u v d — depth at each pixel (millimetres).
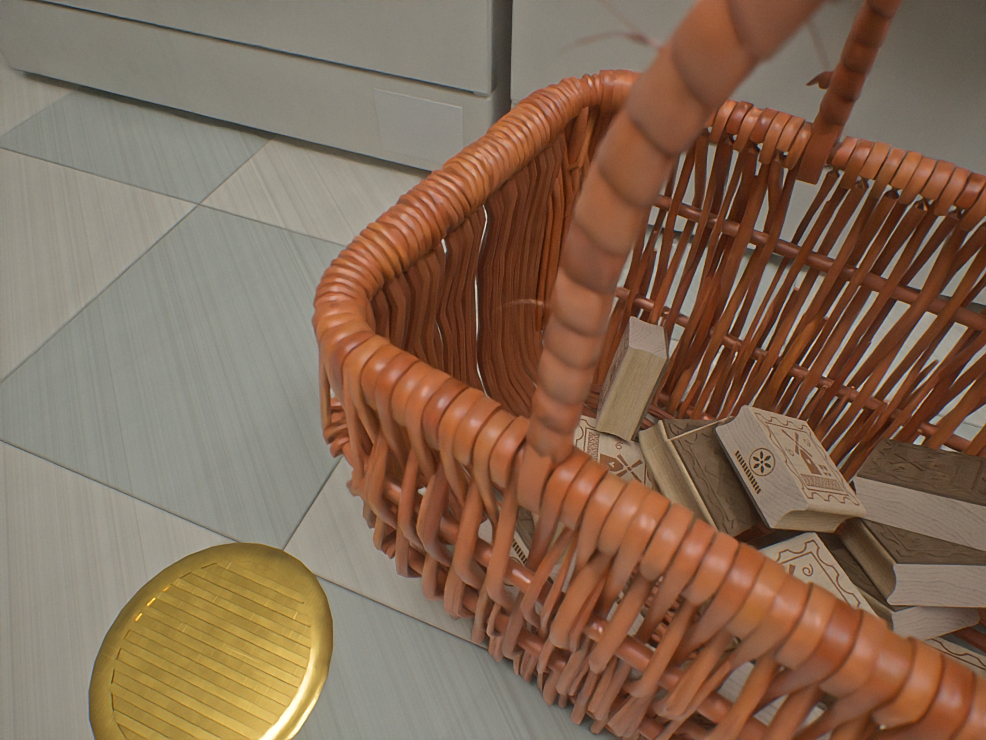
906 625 346
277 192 712
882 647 166
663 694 319
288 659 406
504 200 333
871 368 397
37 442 510
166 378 550
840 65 282
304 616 422
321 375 255
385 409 227
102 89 817
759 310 413
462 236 314
